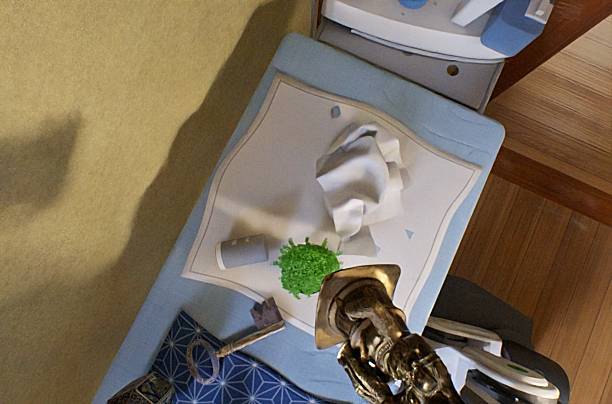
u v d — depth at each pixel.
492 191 1.207
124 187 0.365
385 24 0.428
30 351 0.339
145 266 0.518
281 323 0.389
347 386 0.392
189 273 0.407
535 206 1.200
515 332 0.963
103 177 0.323
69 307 0.370
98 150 0.299
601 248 1.182
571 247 1.182
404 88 0.438
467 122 0.432
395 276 0.230
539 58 0.640
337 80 0.439
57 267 0.319
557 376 0.801
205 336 0.398
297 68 0.441
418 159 0.424
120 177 0.349
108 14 0.243
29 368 0.351
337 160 0.408
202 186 0.597
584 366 1.132
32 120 0.225
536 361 0.821
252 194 0.418
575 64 1.268
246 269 0.407
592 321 1.150
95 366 0.511
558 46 0.598
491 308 0.991
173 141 0.421
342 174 0.383
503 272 1.171
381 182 0.378
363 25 0.441
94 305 0.421
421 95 0.437
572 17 0.537
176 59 0.348
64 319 0.371
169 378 0.392
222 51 0.436
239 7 0.425
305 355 0.396
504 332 0.963
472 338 0.901
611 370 1.130
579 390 1.122
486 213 1.197
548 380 0.792
